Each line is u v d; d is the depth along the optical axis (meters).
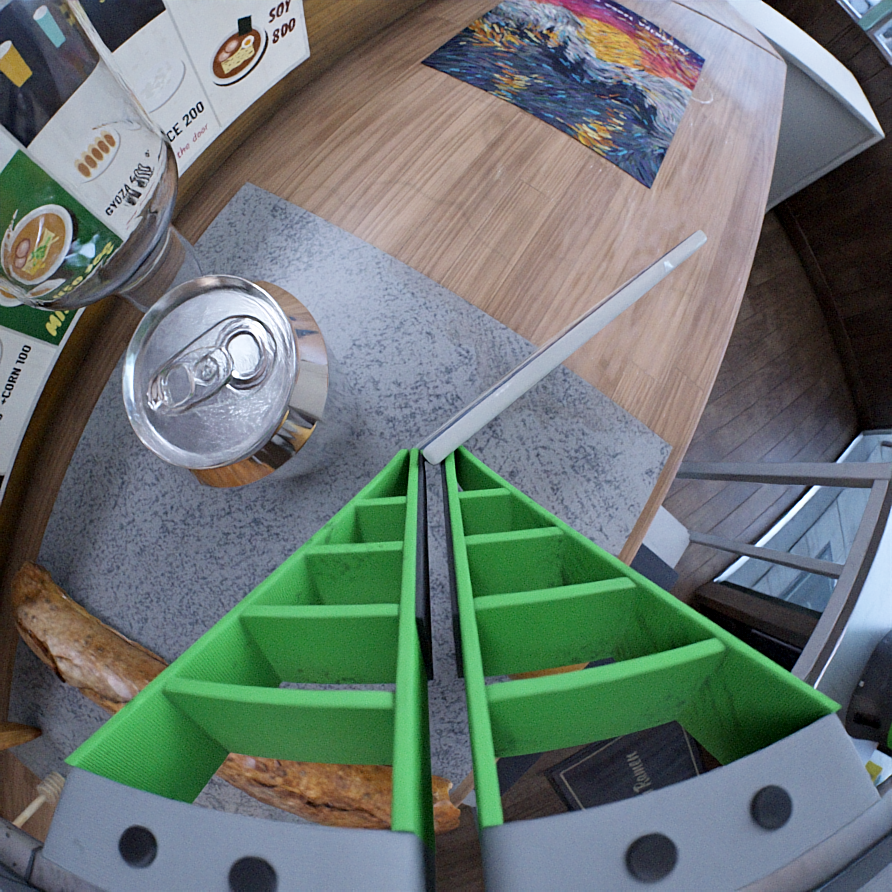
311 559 0.062
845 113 0.623
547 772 1.155
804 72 0.575
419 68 0.240
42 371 0.166
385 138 0.235
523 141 0.248
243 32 0.139
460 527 0.066
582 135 0.255
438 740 0.226
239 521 0.215
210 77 0.148
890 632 0.290
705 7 0.304
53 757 0.179
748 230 0.276
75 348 0.191
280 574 0.057
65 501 0.197
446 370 0.233
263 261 0.220
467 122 0.243
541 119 0.251
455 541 0.062
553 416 0.241
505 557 0.064
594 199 0.254
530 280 0.244
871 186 0.863
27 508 0.193
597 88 0.260
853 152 0.734
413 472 0.084
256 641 0.052
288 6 0.146
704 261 0.266
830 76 0.562
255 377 0.102
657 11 0.285
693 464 0.733
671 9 0.290
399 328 0.230
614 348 0.251
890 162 0.726
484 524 0.078
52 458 0.198
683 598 1.238
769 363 1.326
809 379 1.365
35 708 0.181
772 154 0.291
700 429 1.262
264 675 0.054
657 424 0.254
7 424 0.152
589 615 0.053
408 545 0.062
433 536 0.229
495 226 0.242
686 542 1.079
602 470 0.244
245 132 0.215
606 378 0.249
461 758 0.227
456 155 0.241
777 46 0.534
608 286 0.252
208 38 0.125
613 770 1.187
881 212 0.882
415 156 0.237
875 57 0.502
